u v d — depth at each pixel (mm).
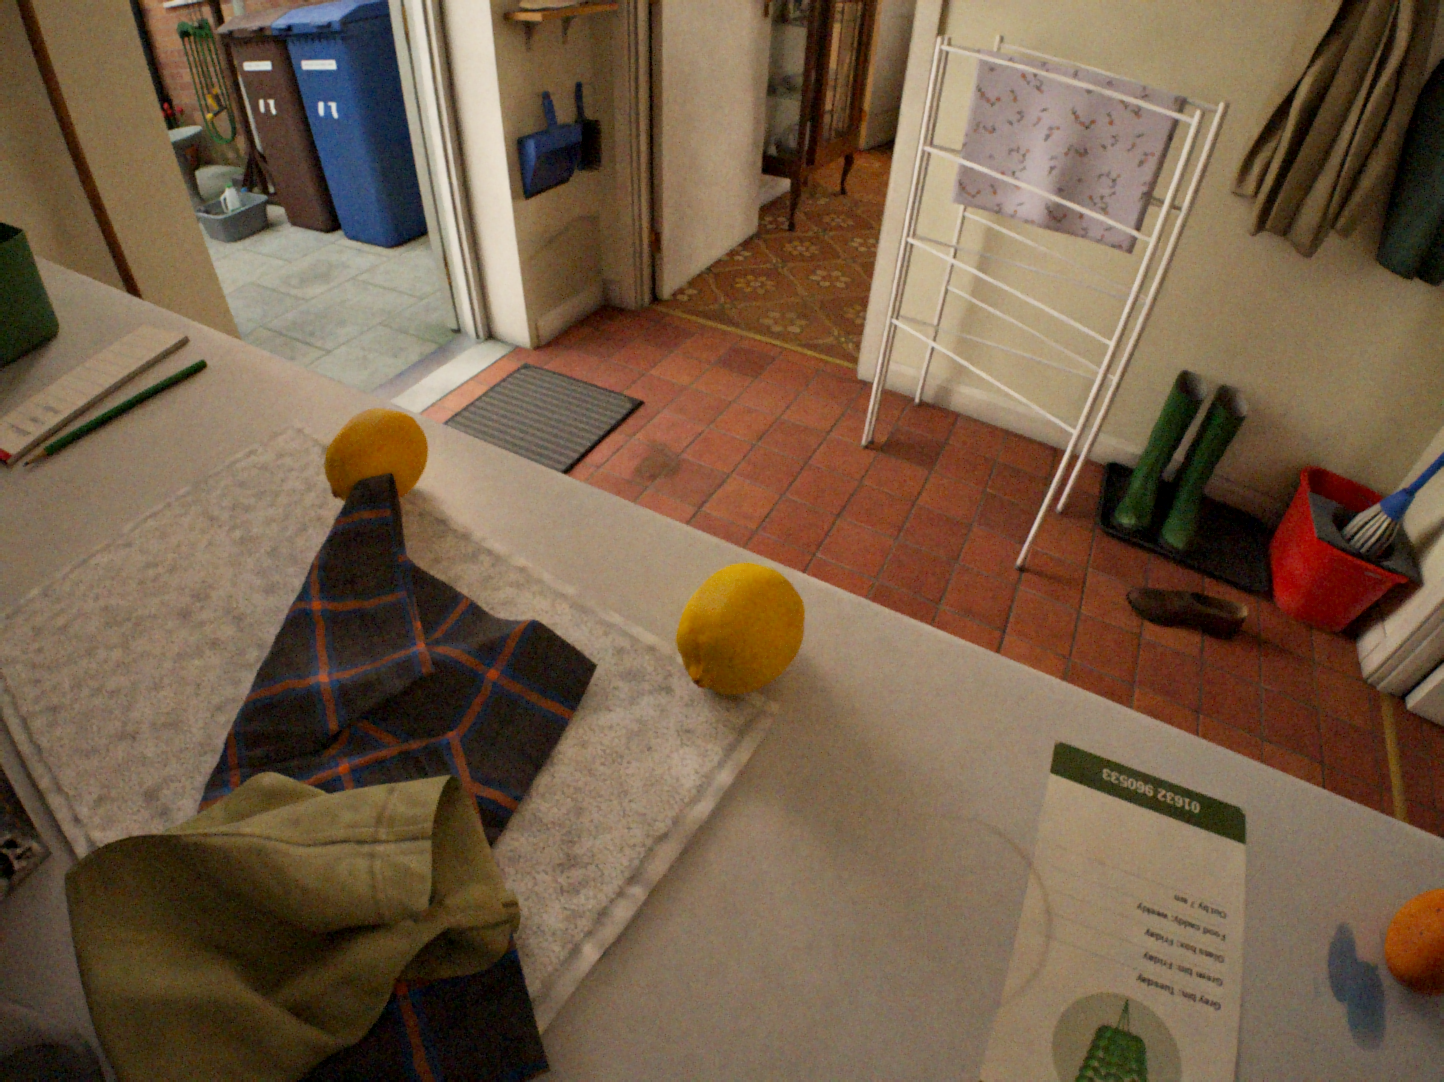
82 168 927
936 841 275
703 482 1840
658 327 2432
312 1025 194
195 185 3278
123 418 469
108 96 933
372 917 202
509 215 1981
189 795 265
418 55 1721
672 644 344
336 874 207
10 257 493
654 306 2537
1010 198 1394
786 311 2552
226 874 206
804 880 263
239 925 218
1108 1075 208
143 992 183
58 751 271
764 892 260
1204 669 1451
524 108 1829
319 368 2208
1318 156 1182
